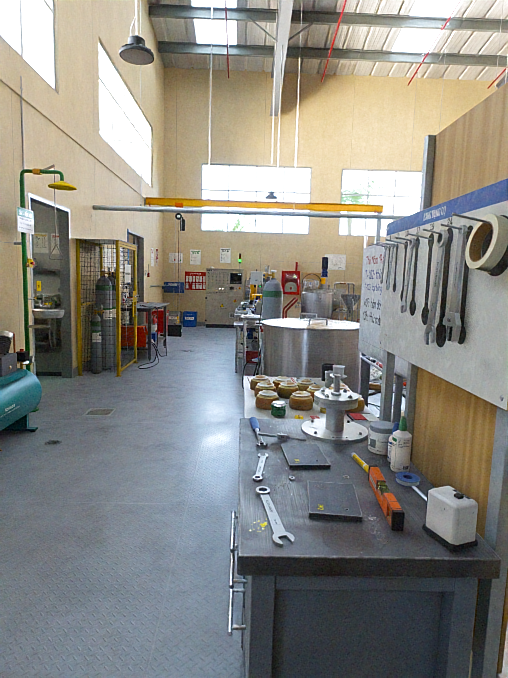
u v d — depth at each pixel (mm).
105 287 6258
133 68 8561
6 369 3519
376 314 2315
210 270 11967
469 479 1104
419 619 904
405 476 1132
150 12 9651
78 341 5938
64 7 5285
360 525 914
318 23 9770
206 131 11946
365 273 2541
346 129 12016
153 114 10520
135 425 4071
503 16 9710
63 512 2555
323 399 1411
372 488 1073
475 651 909
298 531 886
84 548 2226
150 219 10491
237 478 3054
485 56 10979
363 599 896
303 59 11279
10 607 1821
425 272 1173
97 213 6673
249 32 10377
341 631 904
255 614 846
